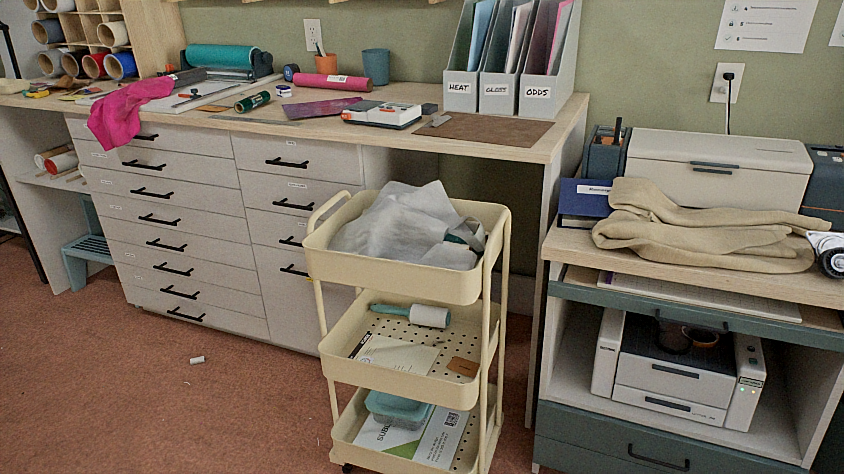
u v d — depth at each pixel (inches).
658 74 65.55
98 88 79.50
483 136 54.47
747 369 47.76
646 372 51.49
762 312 43.84
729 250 44.50
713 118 65.34
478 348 56.98
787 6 57.96
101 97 72.78
